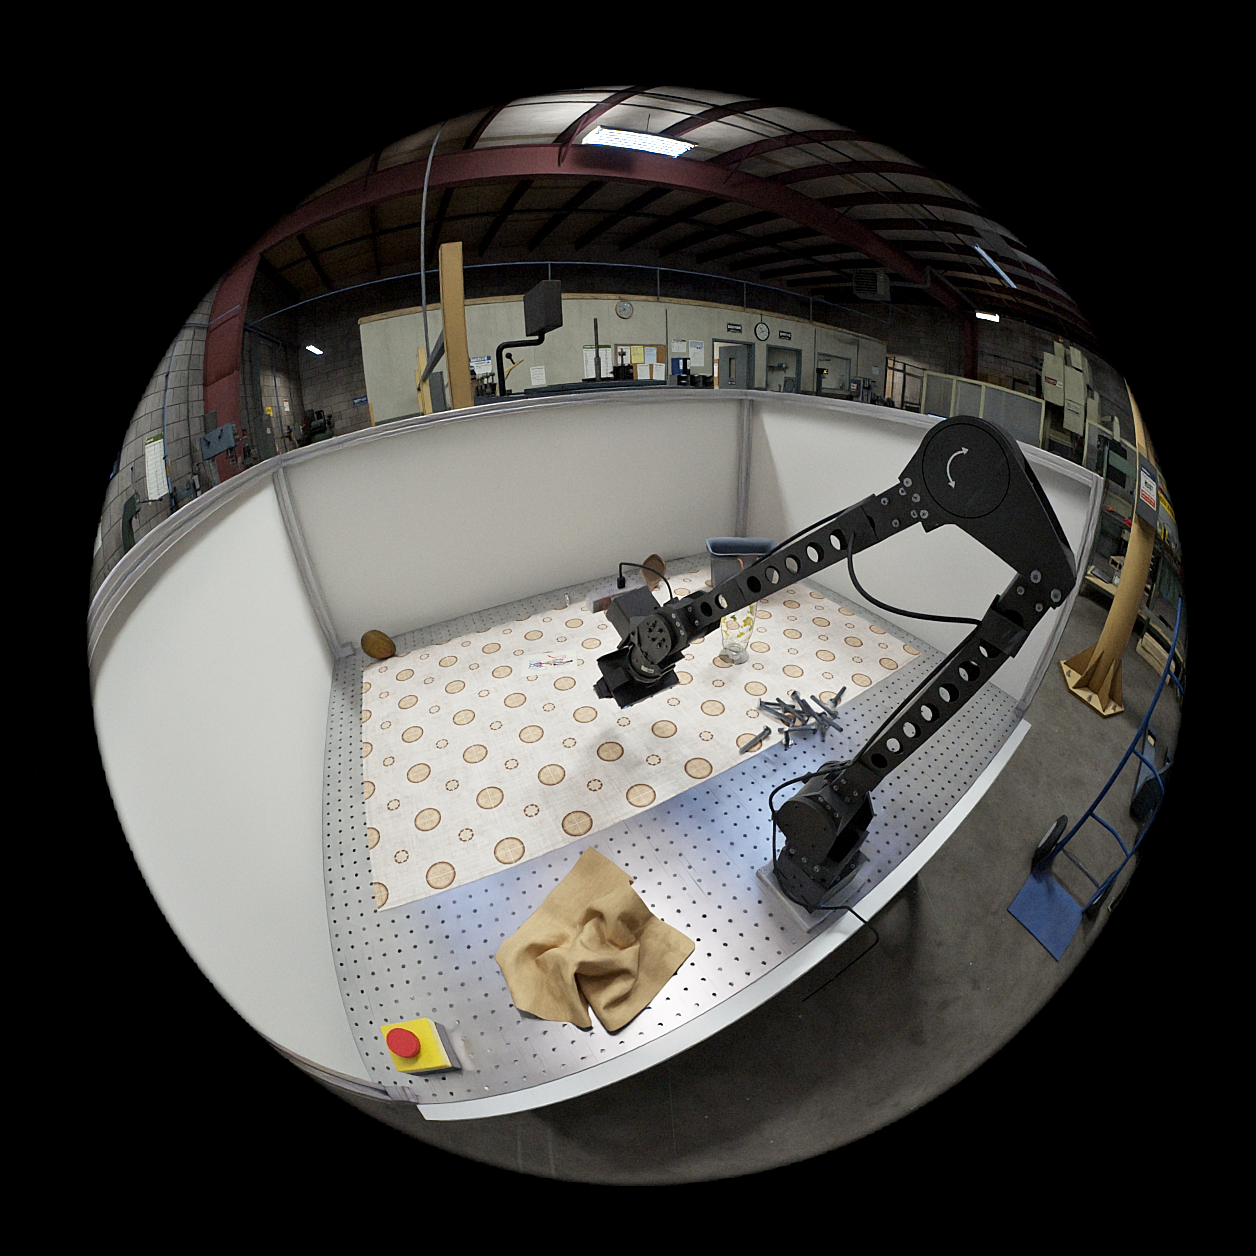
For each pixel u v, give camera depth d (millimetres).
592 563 1355
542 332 1409
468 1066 324
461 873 566
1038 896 916
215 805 316
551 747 788
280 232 1957
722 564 1203
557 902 526
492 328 5074
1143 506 1029
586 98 1727
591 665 1001
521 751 780
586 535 1299
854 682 909
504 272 7965
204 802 295
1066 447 5508
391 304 7185
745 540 1276
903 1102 459
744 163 3853
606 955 412
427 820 643
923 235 4776
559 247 8147
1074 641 2191
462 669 1000
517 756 770
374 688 940
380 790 690
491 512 1125
